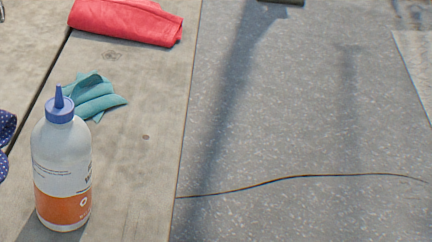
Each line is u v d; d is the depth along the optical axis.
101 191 0.668
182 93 0.825
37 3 1.094
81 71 0.886
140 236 0.609
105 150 0.728
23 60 0.921
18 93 0.844
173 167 0.697
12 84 0.864
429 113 1.896
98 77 0.826
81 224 0.619
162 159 0.709
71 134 0.562
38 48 0.951
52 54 0.933
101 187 0.673
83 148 0.565
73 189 0.582
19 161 0.718
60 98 0.554
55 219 0.606
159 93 0.828
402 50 2.230
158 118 0.779
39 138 0.567
